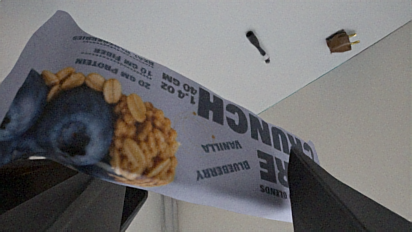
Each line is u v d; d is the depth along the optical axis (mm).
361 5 399
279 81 569
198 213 744
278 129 126
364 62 491
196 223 738
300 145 133
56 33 77
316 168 84
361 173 441
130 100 77
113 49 81
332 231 66
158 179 73
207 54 479
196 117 93
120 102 74
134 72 83
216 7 391
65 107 64
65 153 61
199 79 538
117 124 70
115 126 69
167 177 74
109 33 409
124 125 71
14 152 54
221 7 392
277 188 104
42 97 65
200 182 80
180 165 78
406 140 394
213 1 381
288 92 608
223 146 95
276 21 425
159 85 88
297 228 91
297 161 95
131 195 129
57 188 66
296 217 93
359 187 436
